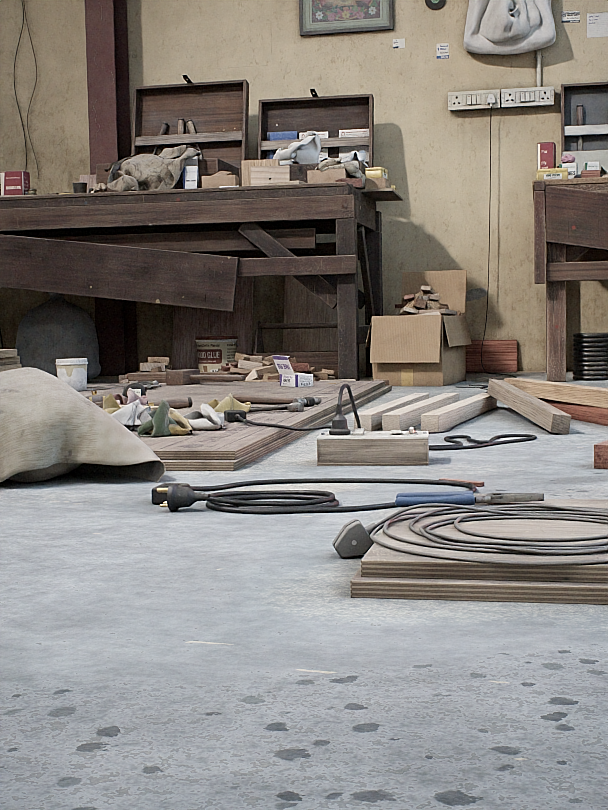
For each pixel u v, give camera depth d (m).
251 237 4.953
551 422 2.796
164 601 1.215
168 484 1.888
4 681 0.954
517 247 5.791
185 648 1.039
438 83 5.803
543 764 0.755
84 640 1.072
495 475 2.114
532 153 5.741
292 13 5.916
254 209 4.904
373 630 1.086
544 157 5.285
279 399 3.433
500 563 1.193
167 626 1.115
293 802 0.704
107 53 5.904
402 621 1.116
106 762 0.774
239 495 1.881
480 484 1.973
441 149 5.825
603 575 1.178
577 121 5.623
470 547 1.264
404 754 0.777
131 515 1.758
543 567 1.189
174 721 0.850
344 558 1.413
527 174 5.754
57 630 1.109
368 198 5.428
